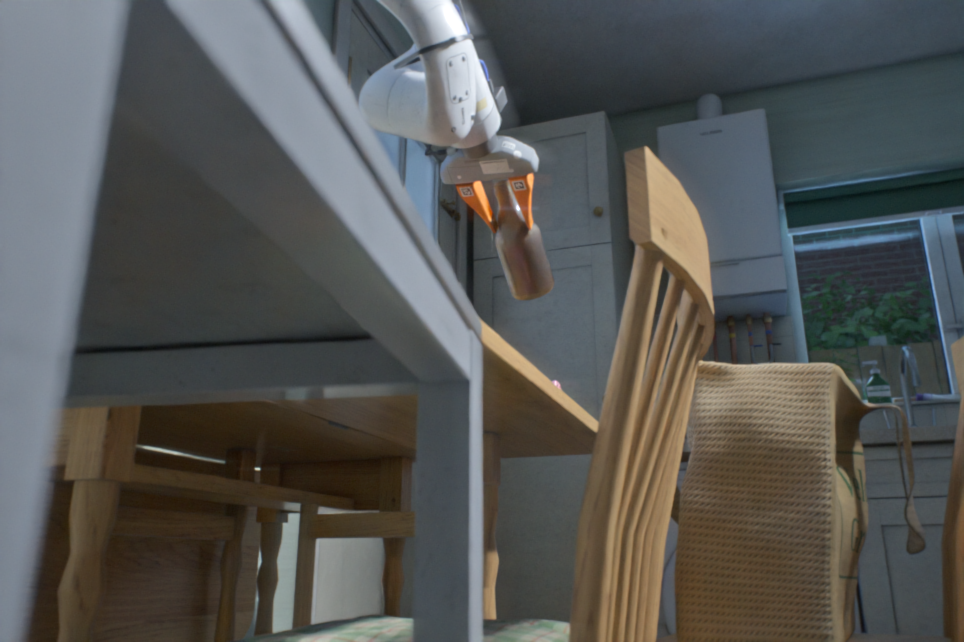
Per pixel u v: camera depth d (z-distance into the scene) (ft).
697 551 2.891
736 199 9.183
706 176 9.388
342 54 6.491
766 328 9.394
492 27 9.337
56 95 0.422
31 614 3.134
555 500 7.984
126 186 1.054
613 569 2.053
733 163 9.322
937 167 9.698
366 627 2.369
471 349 1.678
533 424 3.240
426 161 8.415
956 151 9.468
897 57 9.899
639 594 2.589
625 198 10.082
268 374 1.743
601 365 8.199
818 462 2.801
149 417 3.081
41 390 0.400
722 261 9.042
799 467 2.827
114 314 1.582
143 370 1.797
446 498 1.591
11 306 0.383
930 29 9.383
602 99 10.778
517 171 3.341
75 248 0.431
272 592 4.240
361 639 2.156
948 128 9.576
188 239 1.224
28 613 3.122
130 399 1.822
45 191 0.410
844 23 9.278
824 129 10.086
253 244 1.243
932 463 6.964
